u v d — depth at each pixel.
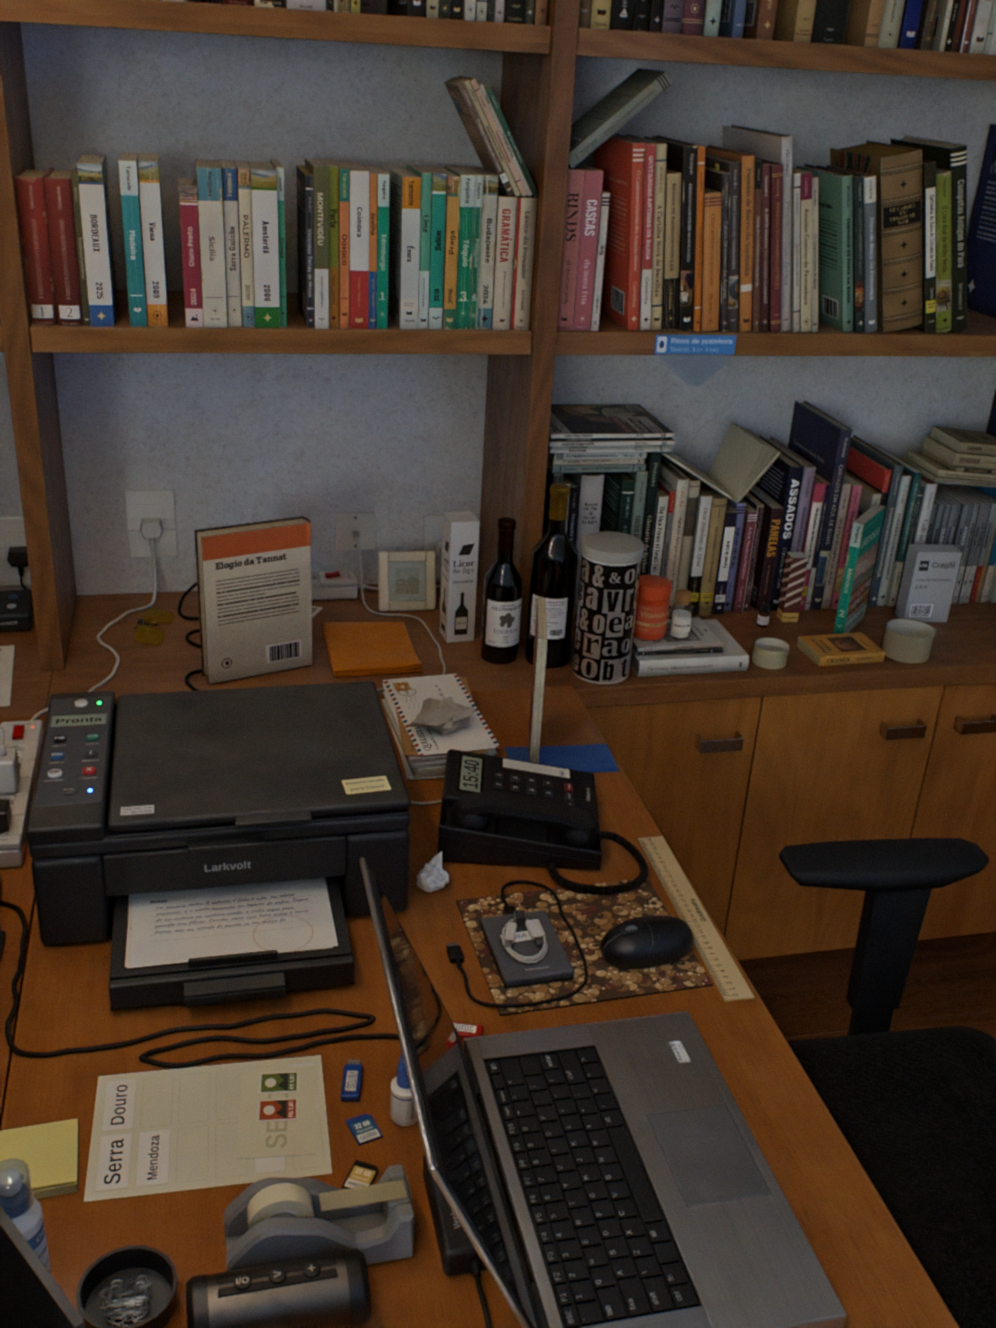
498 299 1.922
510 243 1.889
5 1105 1.185
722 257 1.969
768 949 2.409
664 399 2.354
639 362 2.312
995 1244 1.408
